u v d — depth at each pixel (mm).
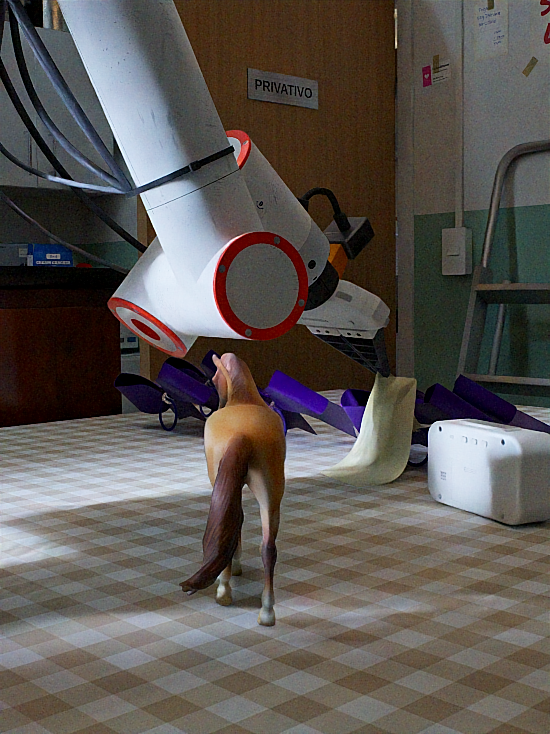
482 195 2319
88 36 646
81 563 701
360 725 433
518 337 2268
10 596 625
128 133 667
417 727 430
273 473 561
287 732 427
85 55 659
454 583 643
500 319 2221
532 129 2202
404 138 2476
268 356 2274
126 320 819
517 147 2210
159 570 682
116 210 3531
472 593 621
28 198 3538
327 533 782
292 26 2265
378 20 2448
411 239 2482
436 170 2418
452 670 495
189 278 700
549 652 517
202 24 2100
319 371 2383
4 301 1531
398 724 433
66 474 1051
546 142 2154
